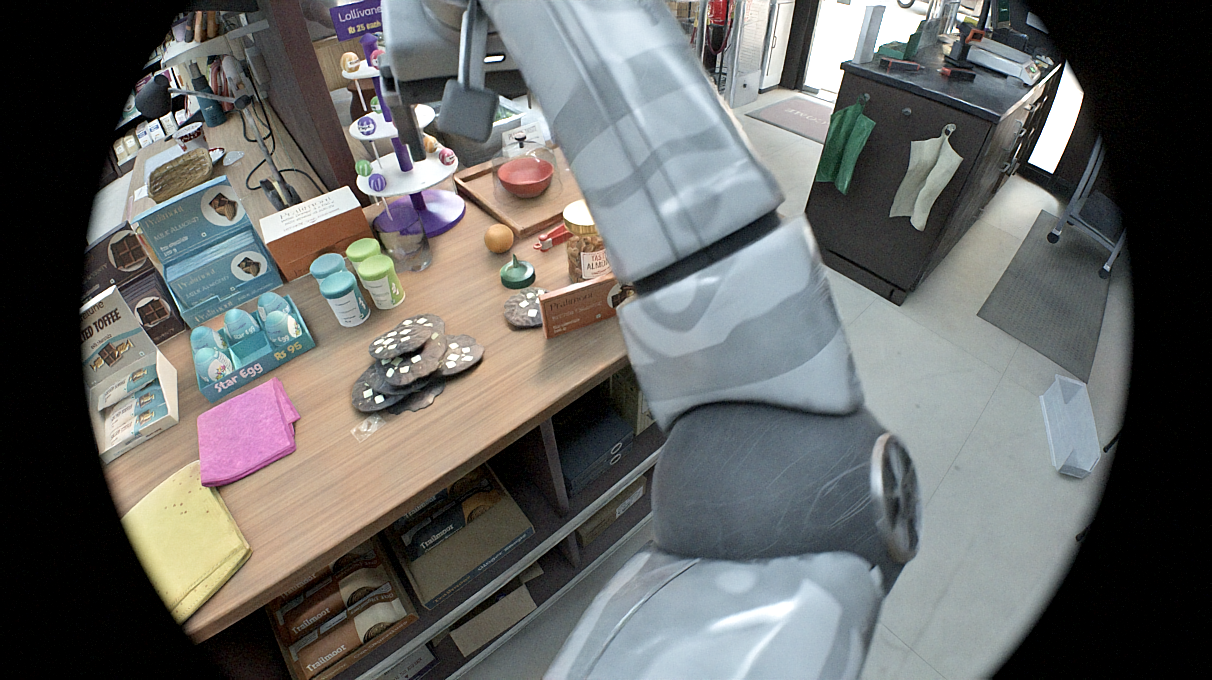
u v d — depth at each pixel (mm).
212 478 483
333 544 454
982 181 1705
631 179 146
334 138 844
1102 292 2014
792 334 134
